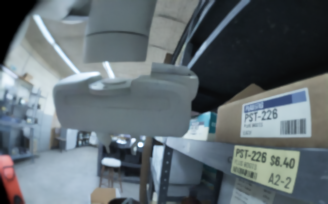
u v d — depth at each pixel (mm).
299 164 53
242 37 221
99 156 2307
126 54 85
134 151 169
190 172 648
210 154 154
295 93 68
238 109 129
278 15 128
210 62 348
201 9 497
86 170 2246
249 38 218
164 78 128
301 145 60
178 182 616
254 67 322
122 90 105
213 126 260
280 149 69
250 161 91
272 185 66
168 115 139
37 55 781
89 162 2861
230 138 133
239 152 106
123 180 2485
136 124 135
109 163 1710
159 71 122
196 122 301
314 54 169
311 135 54
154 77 125
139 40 88
